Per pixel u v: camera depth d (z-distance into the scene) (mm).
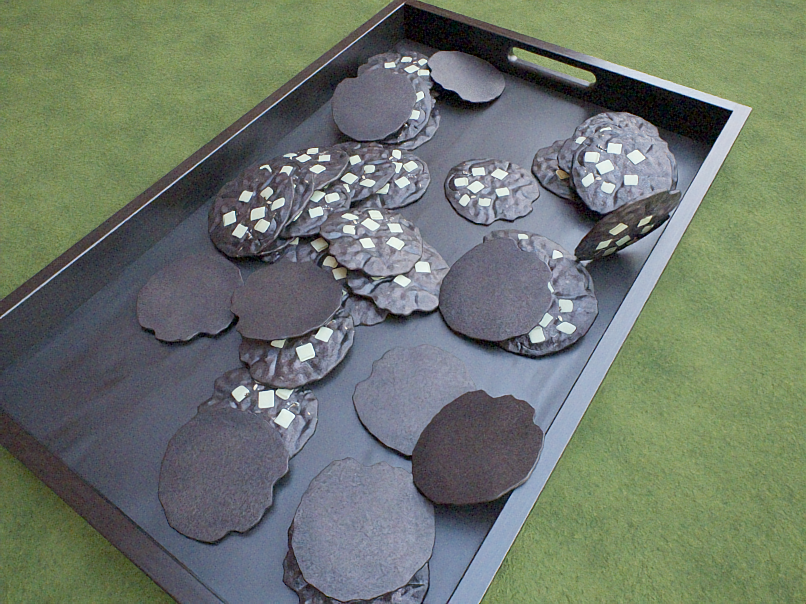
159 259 518
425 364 442
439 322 472
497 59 660
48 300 462
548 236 522
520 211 536
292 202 506
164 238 533
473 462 372
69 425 428
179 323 470
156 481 402
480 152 589
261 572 367
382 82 605
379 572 345
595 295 483
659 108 591
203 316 473
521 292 456
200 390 442
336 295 468
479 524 380
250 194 521
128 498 396
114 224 487
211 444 405
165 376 450
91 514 349
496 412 394
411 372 439
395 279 480
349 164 566
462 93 619
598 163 530
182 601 321
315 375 433
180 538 380
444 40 683
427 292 477
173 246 527
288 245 516
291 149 599
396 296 471
